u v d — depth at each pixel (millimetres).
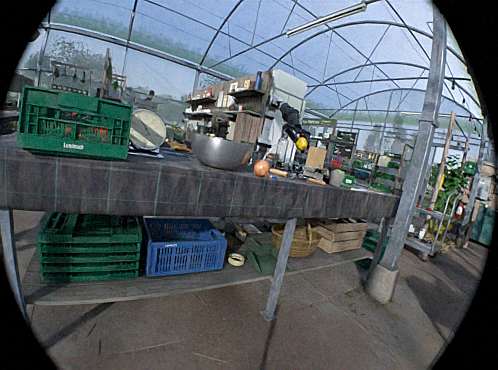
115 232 924
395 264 1670
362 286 1863
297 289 1641
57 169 587
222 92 4550
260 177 1017
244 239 1675
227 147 887
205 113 4789
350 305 1550
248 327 1183
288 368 971
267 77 3238
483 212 4373
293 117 1085
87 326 923
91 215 1046
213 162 923
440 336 1280
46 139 530
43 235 737
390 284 1644
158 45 5481
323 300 1569
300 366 992
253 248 1409
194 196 831
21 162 530
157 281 1001
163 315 1129
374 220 4692
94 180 647
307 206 1174
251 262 1361
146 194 739
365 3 1998
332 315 1414
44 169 568
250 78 3648
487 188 4495
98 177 651
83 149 591
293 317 1333
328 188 1232
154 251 998
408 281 2085
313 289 1681
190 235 1465
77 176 619
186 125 4644
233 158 918
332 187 1263
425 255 2703
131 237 923
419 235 3002
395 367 1028
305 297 1561
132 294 879
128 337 941
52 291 752
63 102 535
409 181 1600
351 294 1704
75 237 809
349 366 1024
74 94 546
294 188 1095
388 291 1648
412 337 1279
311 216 1215
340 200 1322
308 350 1097
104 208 680
